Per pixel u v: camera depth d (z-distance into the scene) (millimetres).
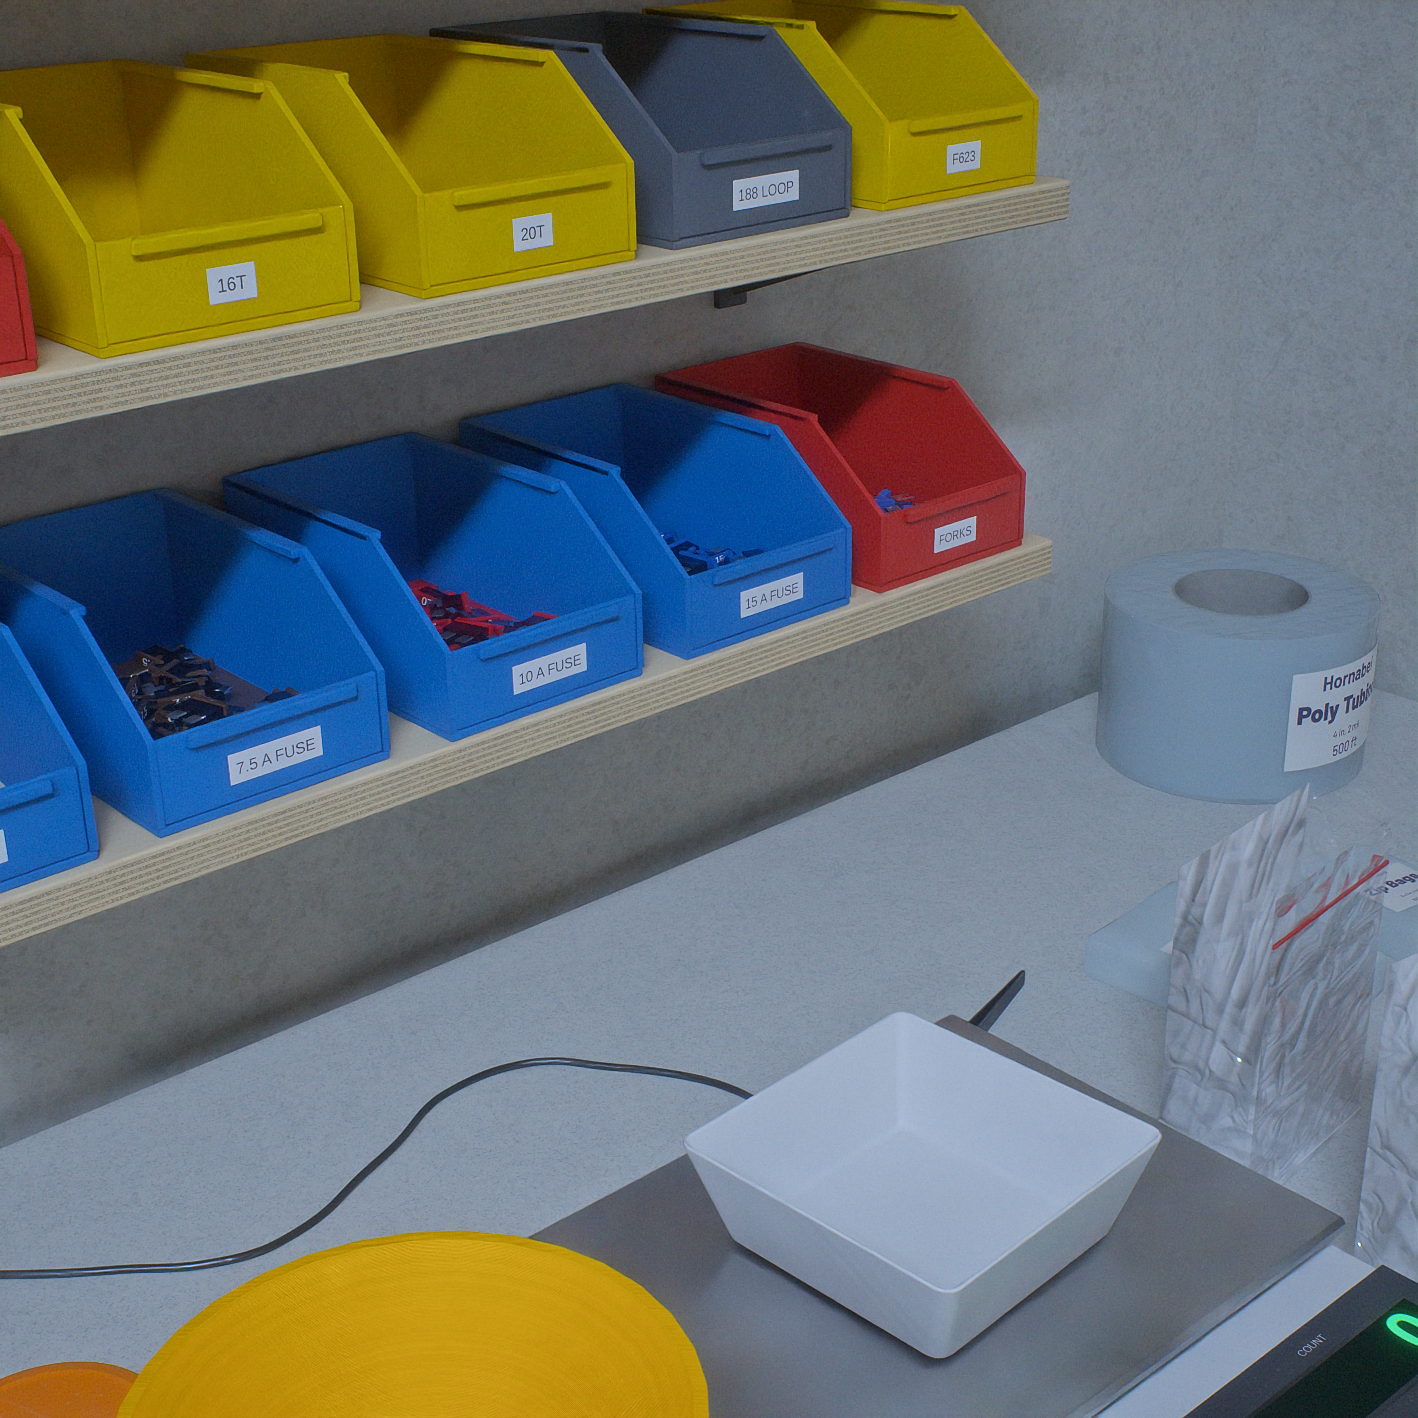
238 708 856
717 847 1212
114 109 834
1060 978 1051
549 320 805
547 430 1025
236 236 707
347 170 782
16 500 870
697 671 911
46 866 735
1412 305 1306
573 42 857
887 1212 755
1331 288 1346
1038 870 1157
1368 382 1344
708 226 850
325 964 1047
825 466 986
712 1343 696
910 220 918
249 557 857
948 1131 790
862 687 1256
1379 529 1367
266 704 829
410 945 1080
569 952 1083
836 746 1256
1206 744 1218
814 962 1070
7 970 930
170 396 709
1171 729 1226
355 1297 472
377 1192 899
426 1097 964
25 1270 849
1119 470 1362
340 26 905
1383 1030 776
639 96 978
